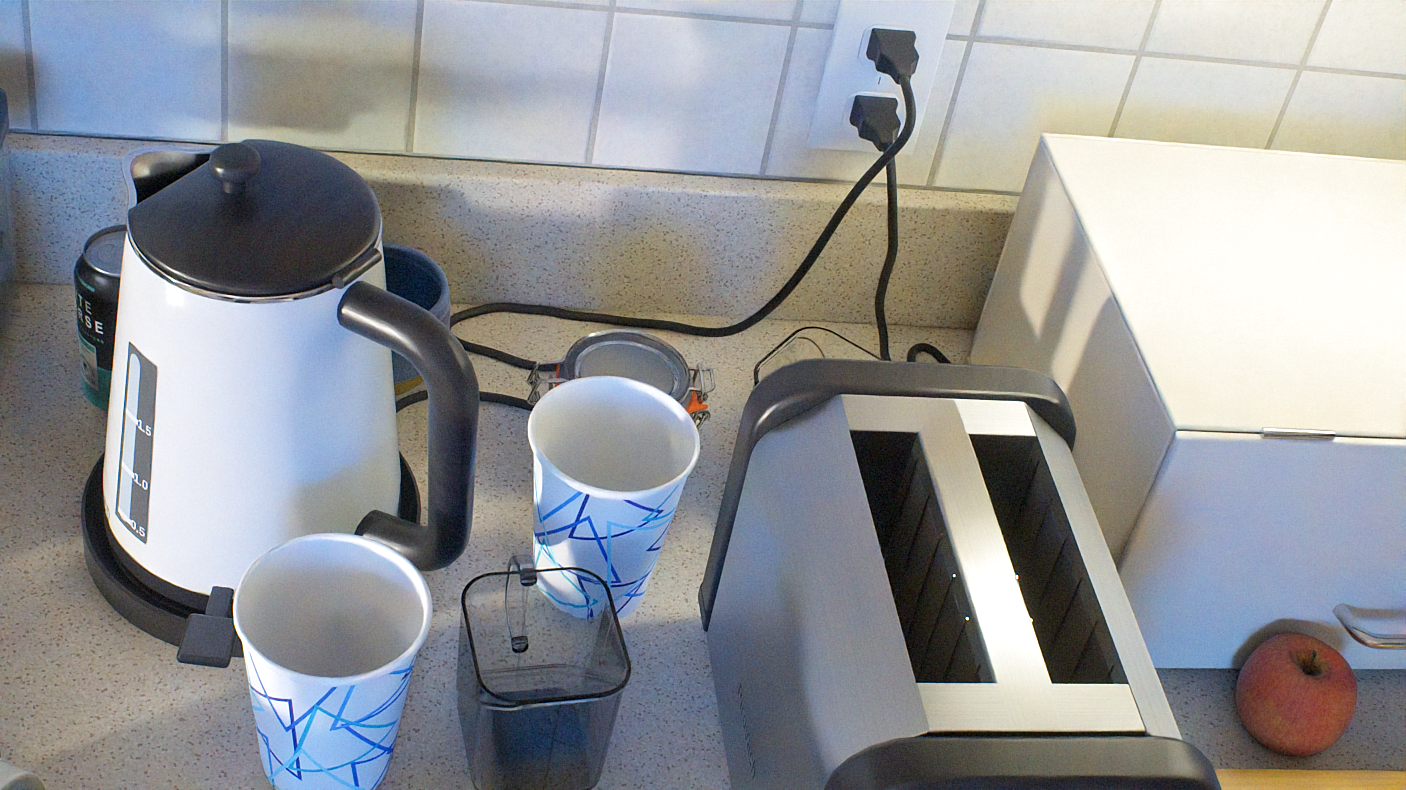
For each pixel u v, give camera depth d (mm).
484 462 1071
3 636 918
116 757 876
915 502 862
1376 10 1134
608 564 954
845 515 824
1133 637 809
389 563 860
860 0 1079
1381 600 1006
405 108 1094
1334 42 1146
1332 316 999
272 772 868
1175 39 1130
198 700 909
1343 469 931
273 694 815
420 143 1112
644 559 965
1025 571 883
